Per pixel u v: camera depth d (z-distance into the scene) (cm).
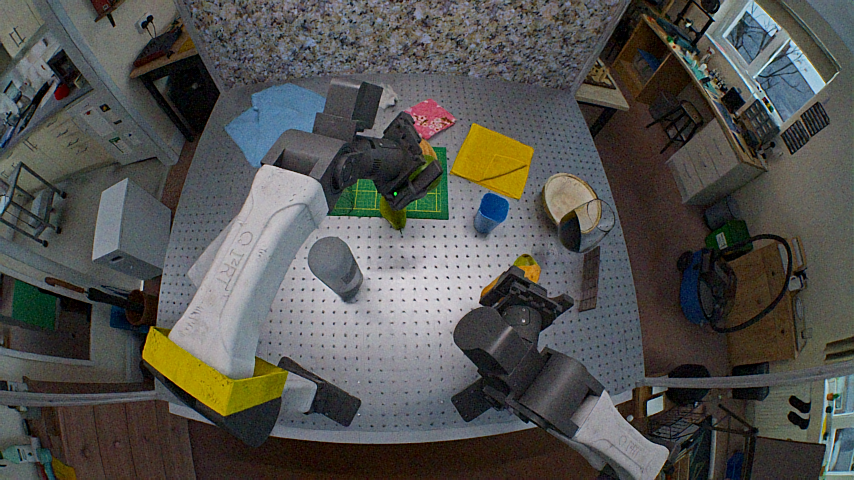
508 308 38.5
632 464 22.4
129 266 109.3
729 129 129.3
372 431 53.6
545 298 35.9
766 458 57.9
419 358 60.0
